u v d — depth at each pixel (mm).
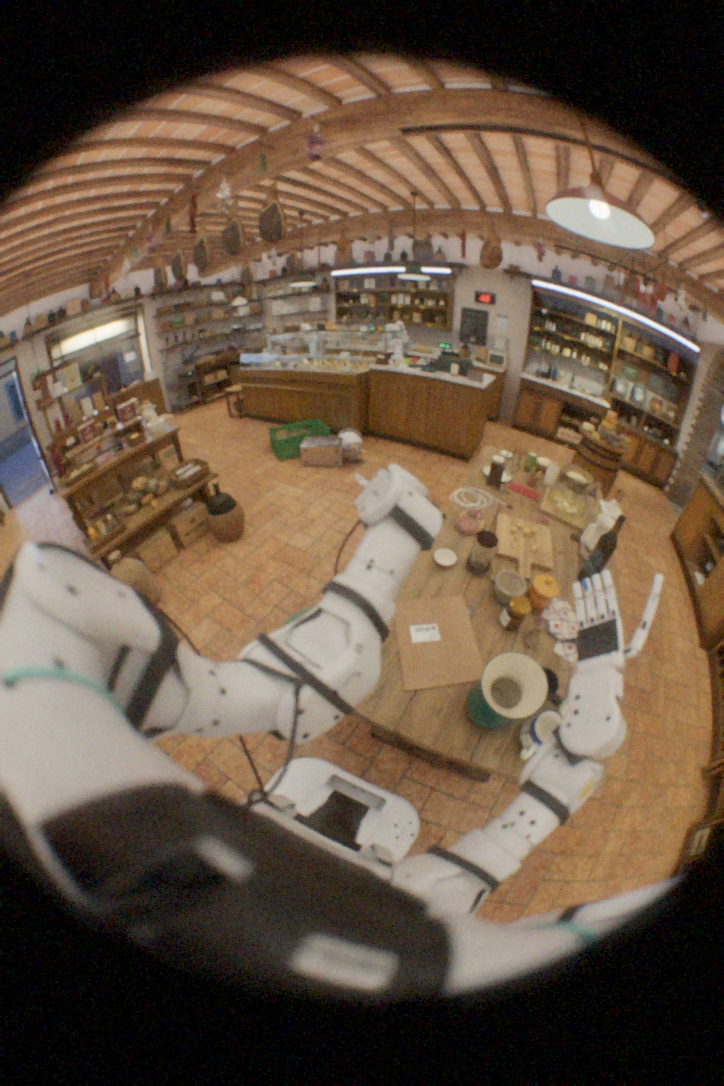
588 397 3123
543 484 1407
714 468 2181
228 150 672
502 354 3762
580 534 1095
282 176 1295
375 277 4172
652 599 283
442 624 799
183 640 1531
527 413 3844
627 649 283
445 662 711
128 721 156
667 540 2144
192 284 4013
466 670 689
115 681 163
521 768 469
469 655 721
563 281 2524
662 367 2278
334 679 296
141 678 169
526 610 717
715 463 2136
